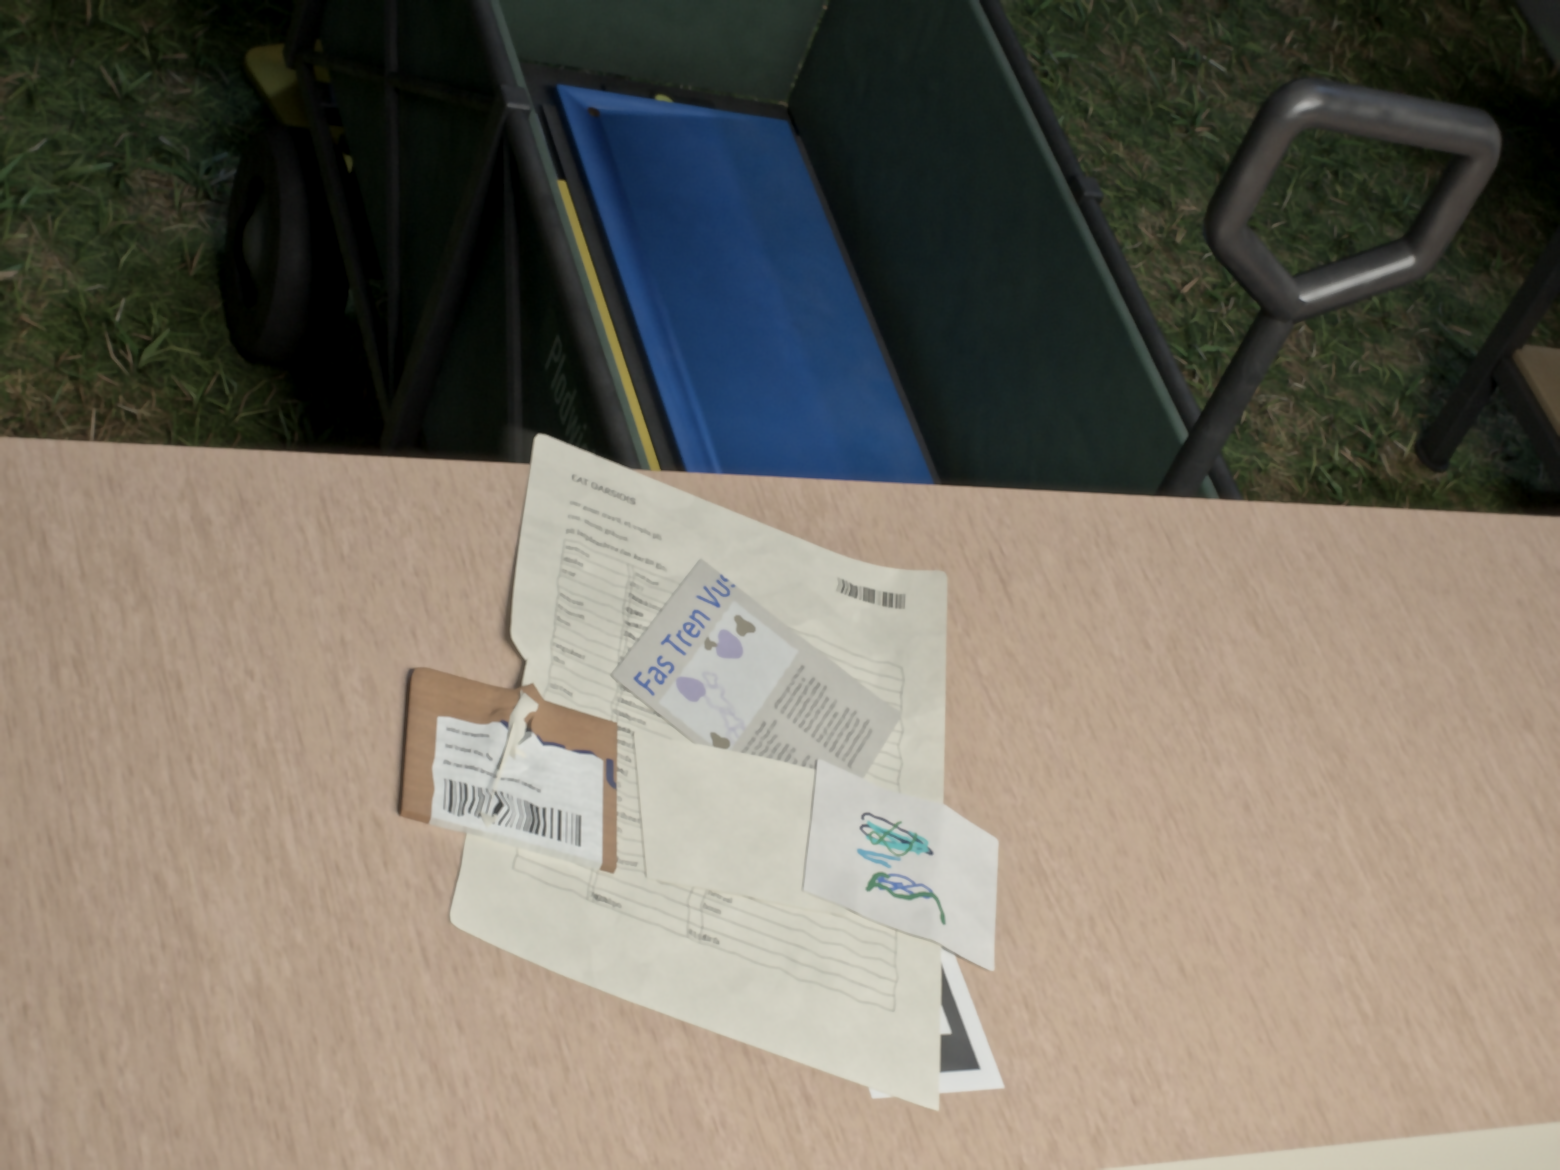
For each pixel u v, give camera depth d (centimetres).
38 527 107.3
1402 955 126.5
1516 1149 121.3
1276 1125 115.7
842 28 246.3
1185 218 328.7
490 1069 99.9
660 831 111.1
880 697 122.2
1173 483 158.4
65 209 243.8
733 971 108.0
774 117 253.6
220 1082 94.5
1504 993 128.0
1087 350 209.4
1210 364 310.0
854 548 128.3
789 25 249.5
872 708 121.4
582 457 124.0
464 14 199.7
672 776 113.4
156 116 257.6
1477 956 128.9
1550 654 148.3
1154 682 131.7
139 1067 93.5
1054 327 213.6
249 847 101.6
